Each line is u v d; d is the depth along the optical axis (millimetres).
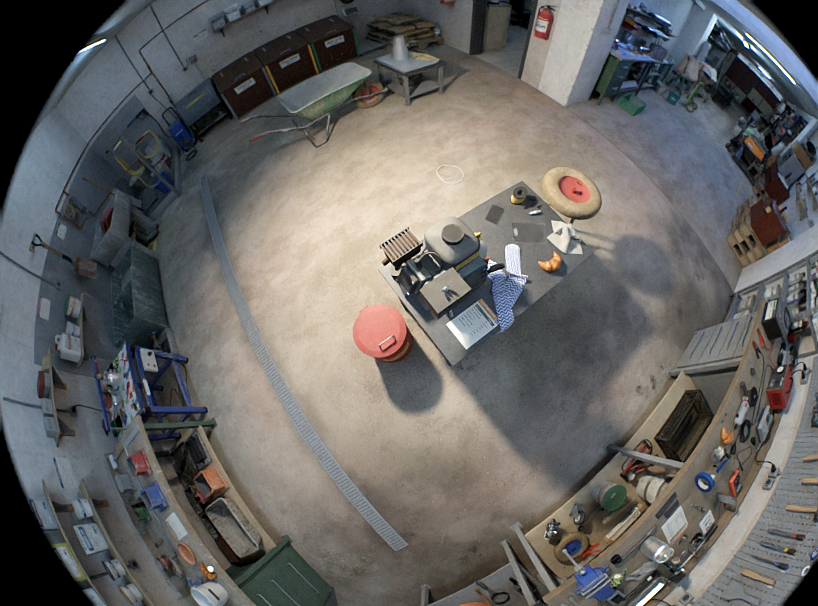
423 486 1673
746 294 1830
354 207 2178
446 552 1539
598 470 1668
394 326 1507
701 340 1680
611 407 1782
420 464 1712
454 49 2987
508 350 1893
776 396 796
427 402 1813
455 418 1787
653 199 2256
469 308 1320
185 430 1707
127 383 1065
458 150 2334
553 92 2538
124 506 684
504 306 1320
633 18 1567
